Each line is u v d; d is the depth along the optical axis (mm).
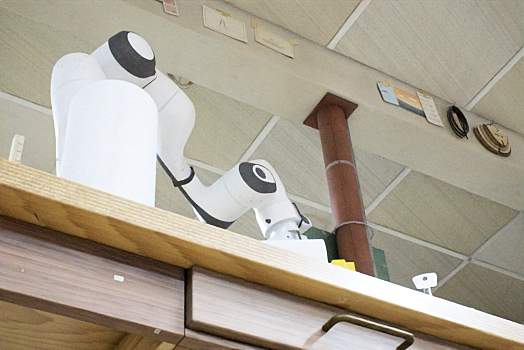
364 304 1115
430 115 2907
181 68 2578
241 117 3052
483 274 3864
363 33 2810
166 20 2445
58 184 944
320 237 2398
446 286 3915
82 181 1020
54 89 1527
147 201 1044
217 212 1851
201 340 974
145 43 1645
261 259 1040
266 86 2653
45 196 924
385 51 2872
